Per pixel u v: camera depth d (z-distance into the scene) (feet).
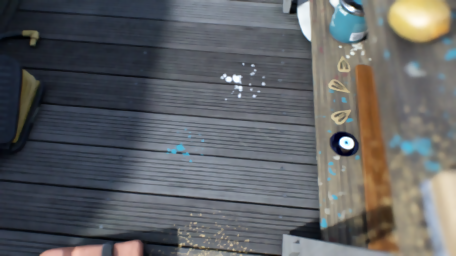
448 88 1.113
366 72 3.262
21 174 3.742
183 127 4.034
